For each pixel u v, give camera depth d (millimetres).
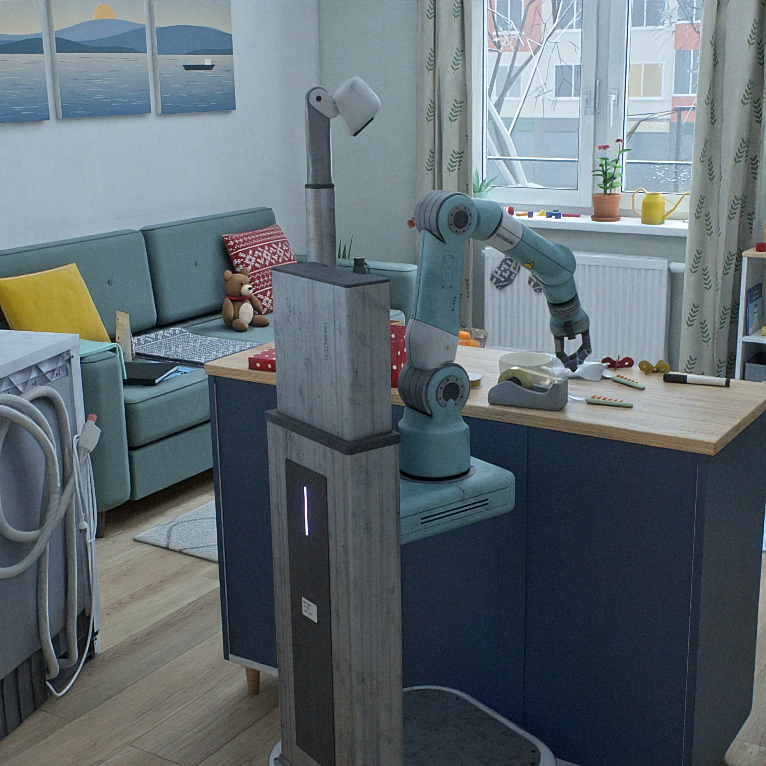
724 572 2303
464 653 2513
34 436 2698
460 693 2453
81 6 4645
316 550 1974
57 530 2907
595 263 5367
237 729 2789
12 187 4509
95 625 3104
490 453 2364
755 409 2308
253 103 5640
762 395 2388
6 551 2707
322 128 2023
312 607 2017
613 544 2261
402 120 5855
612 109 5451
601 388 2459
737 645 2460
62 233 4744
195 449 4206
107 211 4934
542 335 5601
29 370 2756
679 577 2202
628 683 2313
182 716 2849
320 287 1860
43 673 2916
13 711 2804
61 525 2922
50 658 2862
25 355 2724
